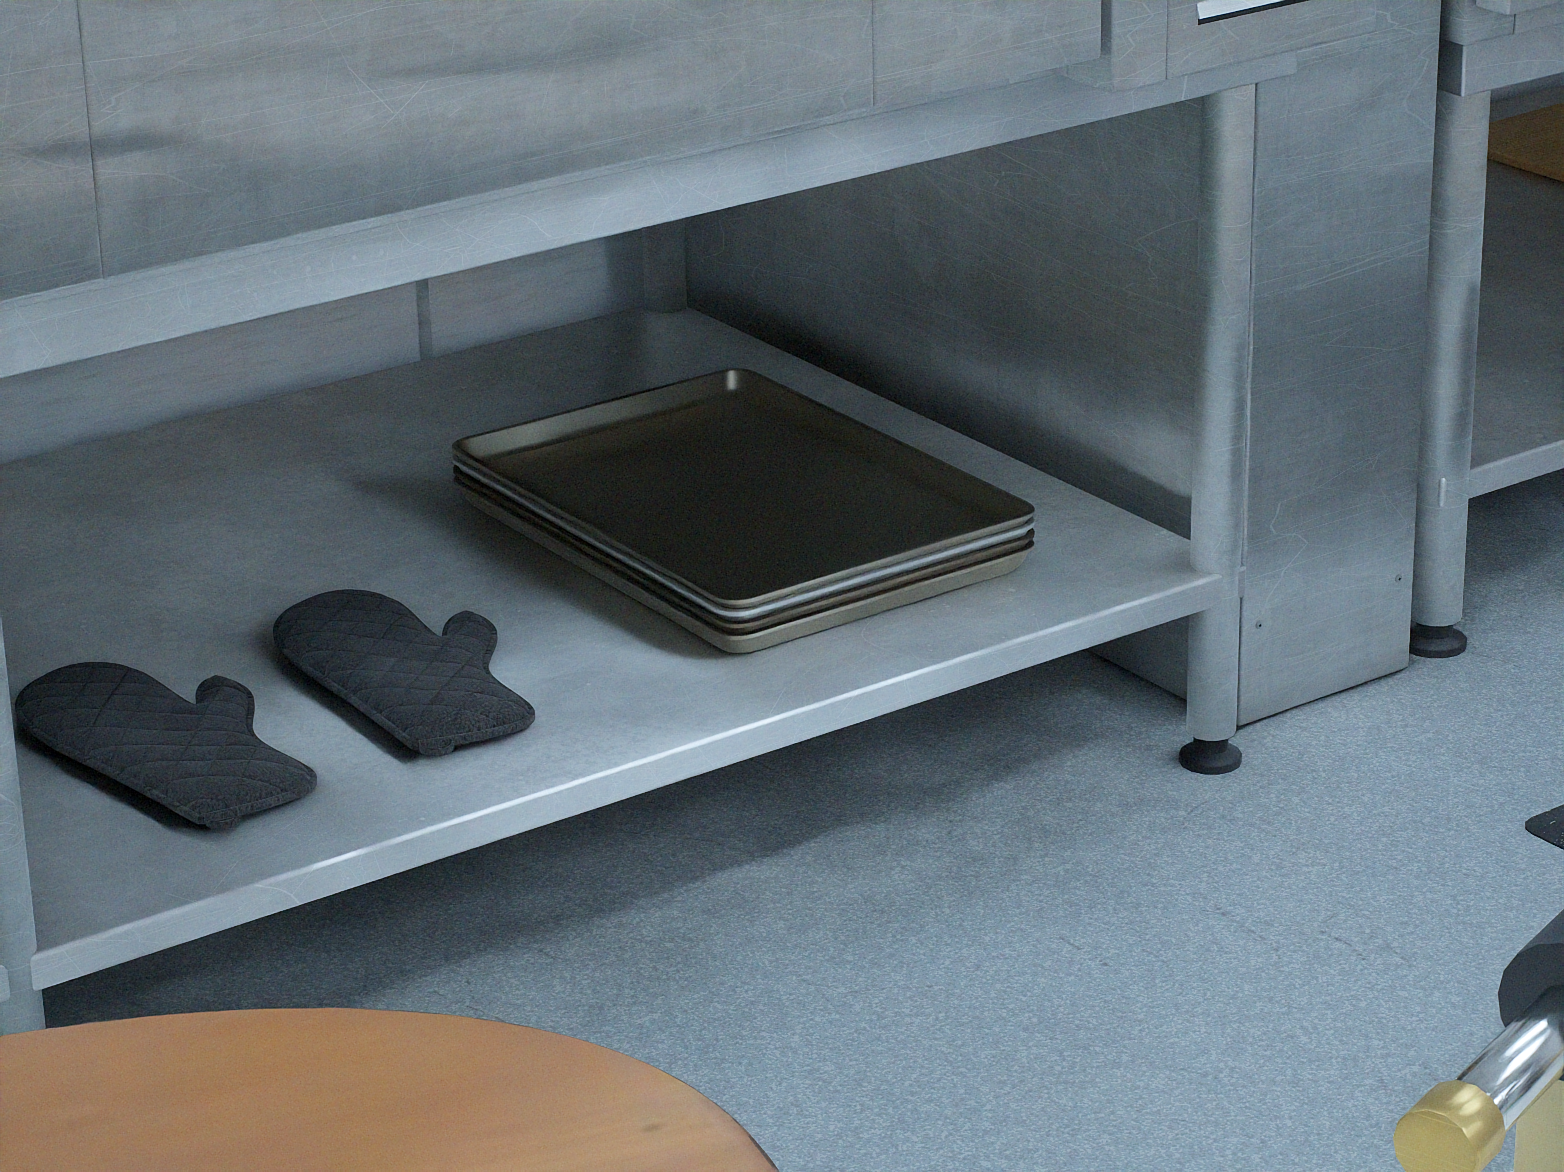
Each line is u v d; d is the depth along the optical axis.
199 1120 1.849
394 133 2.608
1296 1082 2.941
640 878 3.265
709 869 3.278
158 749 3.011
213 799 2.939
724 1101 2.932
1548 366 3.835
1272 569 3.461
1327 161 3.340
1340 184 3.358
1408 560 3.563
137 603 3.341
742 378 3.677
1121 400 3.525
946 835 3.327
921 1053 2.991
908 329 3.776
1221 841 3.307
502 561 3.410
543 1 2.643
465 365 3.870
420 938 3.176
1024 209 3.574
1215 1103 2.916
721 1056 2.993
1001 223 3.609
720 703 3.133
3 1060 1.904
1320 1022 3.023
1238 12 3.018
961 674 3.211
